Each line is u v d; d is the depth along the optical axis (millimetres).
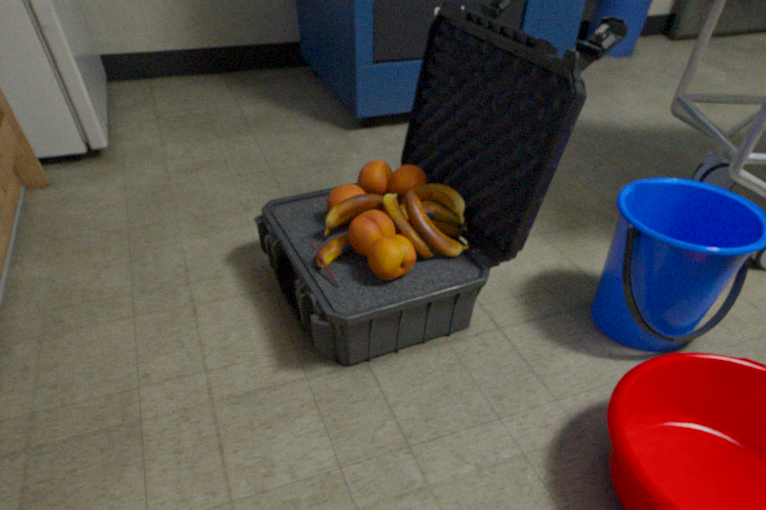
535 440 893
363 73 1663
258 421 906
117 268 1213
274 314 1110
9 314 1088
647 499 672
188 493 804
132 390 949
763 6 2854
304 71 2284
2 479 812
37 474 820
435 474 840
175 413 914
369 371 999
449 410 936
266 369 995
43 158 1607
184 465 839
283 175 1570
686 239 1082
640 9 2429
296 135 1785
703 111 2062
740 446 892
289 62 2308
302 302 960
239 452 860
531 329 1099
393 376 991
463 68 999
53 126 1489
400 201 1176
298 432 892
